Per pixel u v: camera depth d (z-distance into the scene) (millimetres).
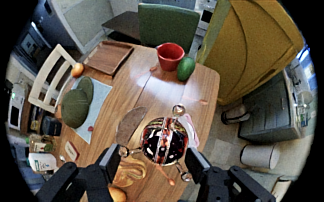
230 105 1175
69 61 424
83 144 324
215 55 596
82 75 433
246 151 866
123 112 375
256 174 492
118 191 236
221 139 1035
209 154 982
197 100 386
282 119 343
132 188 278
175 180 294
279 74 427
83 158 303
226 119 963
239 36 362
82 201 205
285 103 334
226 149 991
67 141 300
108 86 408
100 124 357
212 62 670
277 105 441
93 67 409
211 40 693
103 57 458
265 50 293
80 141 327
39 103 271
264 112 616
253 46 340
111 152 70
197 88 411
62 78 1308
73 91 317
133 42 1291
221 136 1047
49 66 295
